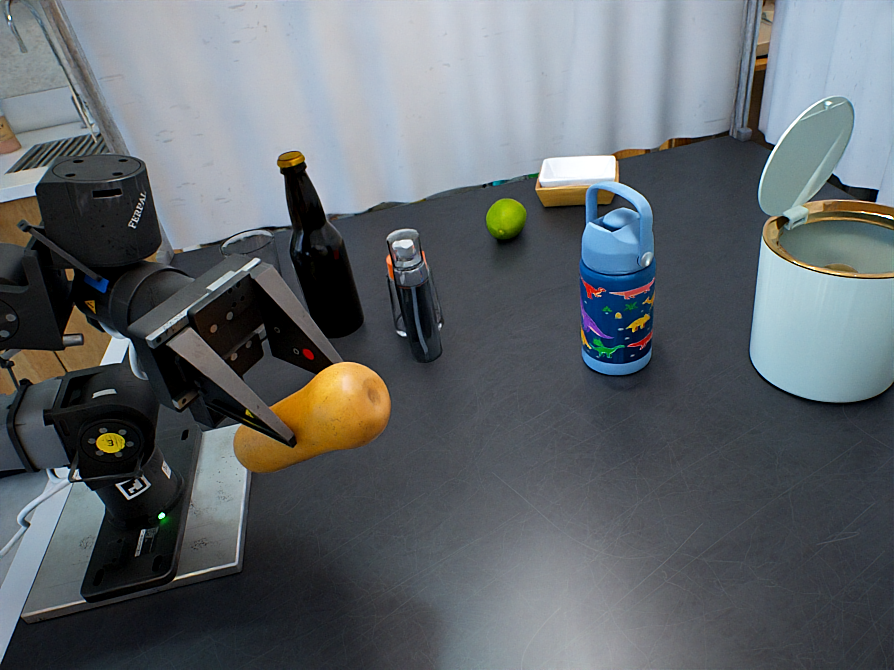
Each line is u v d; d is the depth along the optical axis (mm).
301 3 917
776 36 1032
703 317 731
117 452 516
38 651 512
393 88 1000
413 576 516
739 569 480
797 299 554
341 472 619
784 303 568
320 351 455
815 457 552
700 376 654
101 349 1806
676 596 471
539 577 499
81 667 495
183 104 971
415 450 628
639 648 444
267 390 740
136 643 504
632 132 1137
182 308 419
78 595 533
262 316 466
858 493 518
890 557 471
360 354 770
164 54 929
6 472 2061
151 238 455
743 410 608
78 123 1918
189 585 541
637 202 565
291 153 701
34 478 2046
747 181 985
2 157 1731
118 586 522
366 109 1033
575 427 622
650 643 446
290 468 634
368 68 992
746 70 1056
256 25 931
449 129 1070
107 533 570
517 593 491
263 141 1021
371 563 532
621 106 1111
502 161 1107
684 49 1075
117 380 527
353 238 1027
